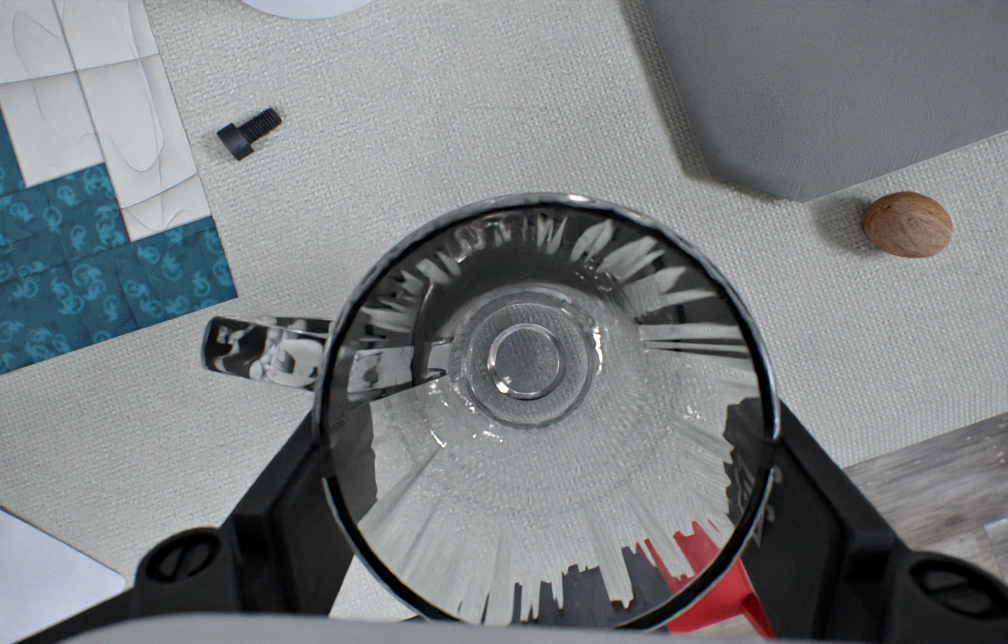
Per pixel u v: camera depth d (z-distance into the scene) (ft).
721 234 0.701
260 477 0.289
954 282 0.693
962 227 0.693
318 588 0.309
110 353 0.724
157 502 0.723
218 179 0.718
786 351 0.700
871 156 0.652
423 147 0.710
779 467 0.292
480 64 0.707
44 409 0.727
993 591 0.216
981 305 0.693
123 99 0.718
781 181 0.660
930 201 0.631
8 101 0.722
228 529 0.291
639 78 0.702
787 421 0.317
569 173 0.705
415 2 0.709
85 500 0.726
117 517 0.725
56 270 0.722
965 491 3.587
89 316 0.721
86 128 0.719
